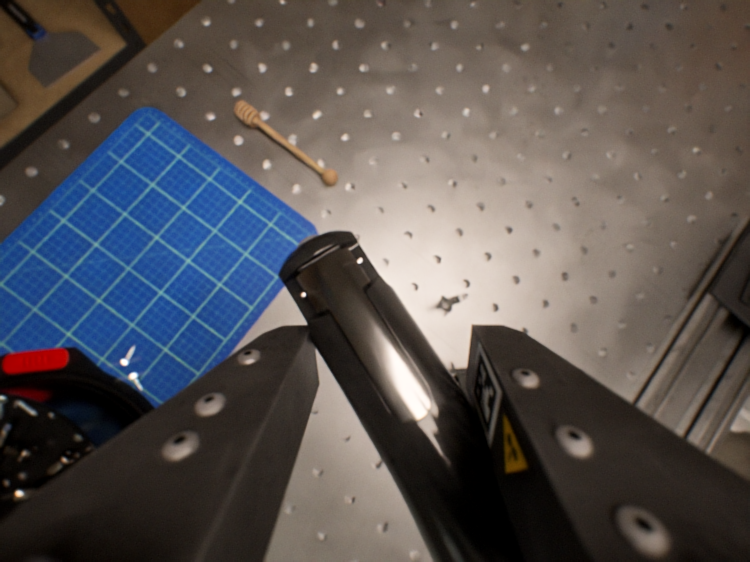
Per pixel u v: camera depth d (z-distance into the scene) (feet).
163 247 1.260
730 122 1.592
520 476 0.204
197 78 1.370
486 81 1.497
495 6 1.554
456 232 1.429
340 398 1.255
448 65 1.489
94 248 1.236
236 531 0.167
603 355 1.386
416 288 1.380
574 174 1.476
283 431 0.241
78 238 1.236
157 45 1.372
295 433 0.271
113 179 1.276
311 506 1.196
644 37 1.611
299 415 0.283
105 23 2.298
